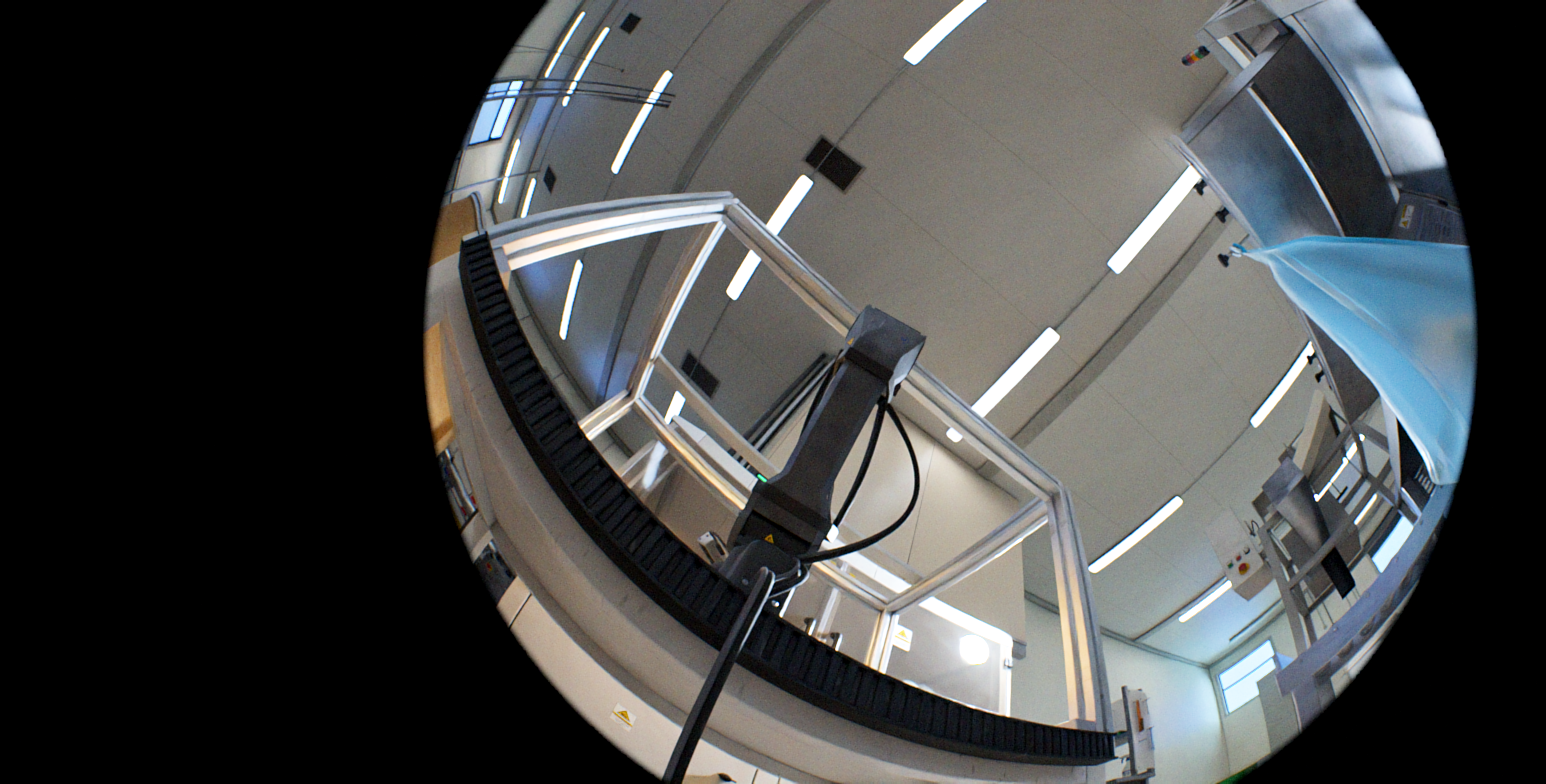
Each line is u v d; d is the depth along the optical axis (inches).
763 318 187.50
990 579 139.99
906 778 12.03
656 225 20.54
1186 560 211.79
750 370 195.46
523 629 8.61
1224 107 28.88
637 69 151.98
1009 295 176.55
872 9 144.09
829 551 14.07
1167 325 174.27
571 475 6.51
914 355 20.33
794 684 7.13
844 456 16.75
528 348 7.09
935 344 184.62
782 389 196.64
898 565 37.84
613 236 16.86
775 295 184.03
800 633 8.54
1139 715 56.98
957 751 8.12
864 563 50.47
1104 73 146.24
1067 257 170.34
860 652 55.75
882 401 20.12
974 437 31.44
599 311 195.71
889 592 49.86
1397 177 19.90
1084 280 172.31
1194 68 138.99
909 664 55.75
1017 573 153.02
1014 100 153.89
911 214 170.40
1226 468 191.94
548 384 7.28
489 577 32.98
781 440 127.16
